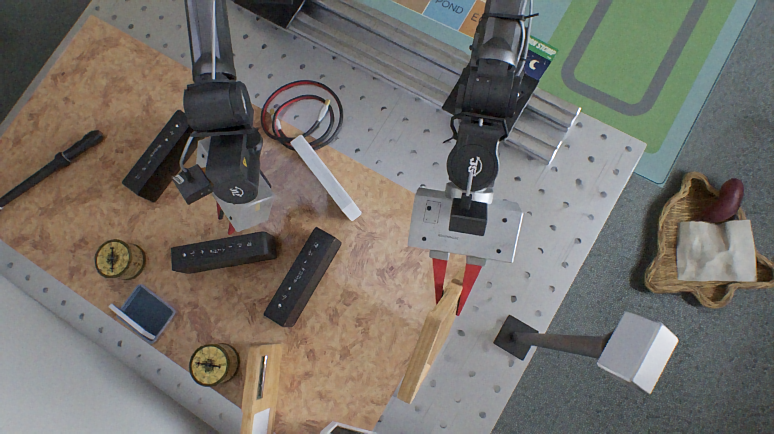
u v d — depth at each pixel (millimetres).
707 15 1812
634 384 319
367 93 1077
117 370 966
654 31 1821
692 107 1750
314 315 991
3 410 665
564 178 996
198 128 677
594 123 1012
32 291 1064
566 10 1873
